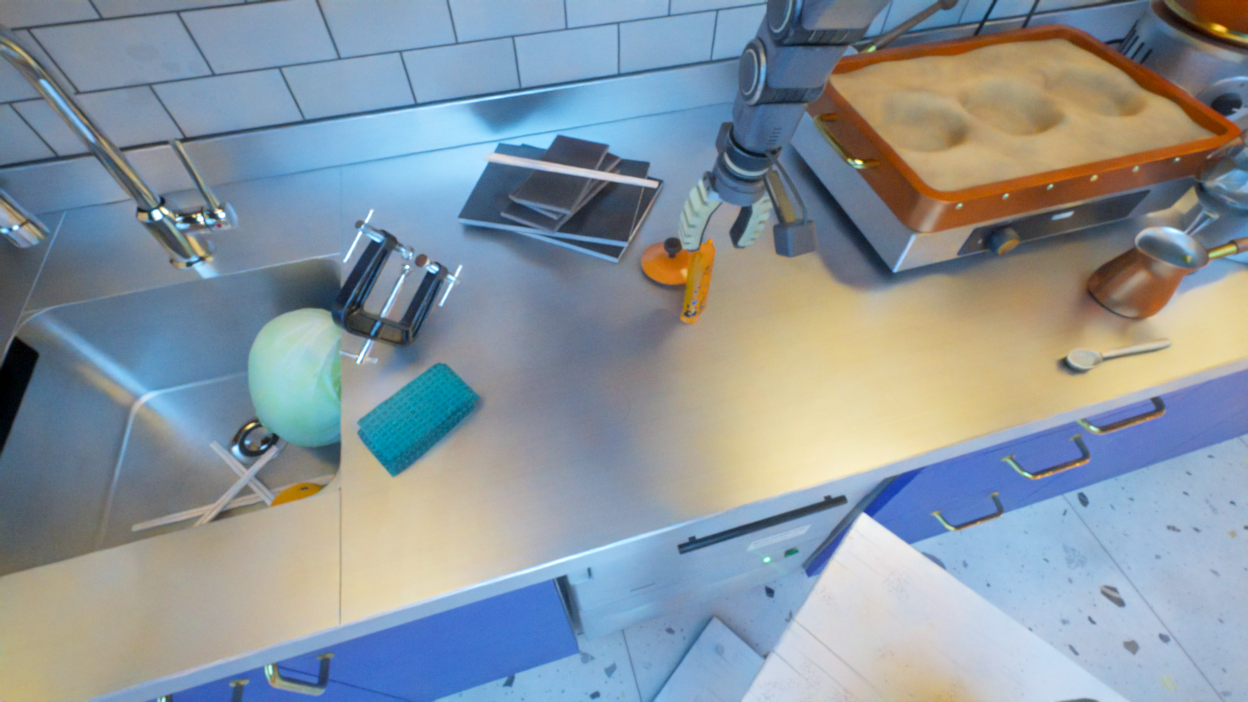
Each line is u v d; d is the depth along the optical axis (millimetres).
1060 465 854
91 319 697
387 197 790
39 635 462
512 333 650
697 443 569
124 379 781
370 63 741
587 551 505
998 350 640
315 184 806
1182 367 628
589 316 665
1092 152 675
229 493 717
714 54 870
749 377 616
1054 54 806
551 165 747
